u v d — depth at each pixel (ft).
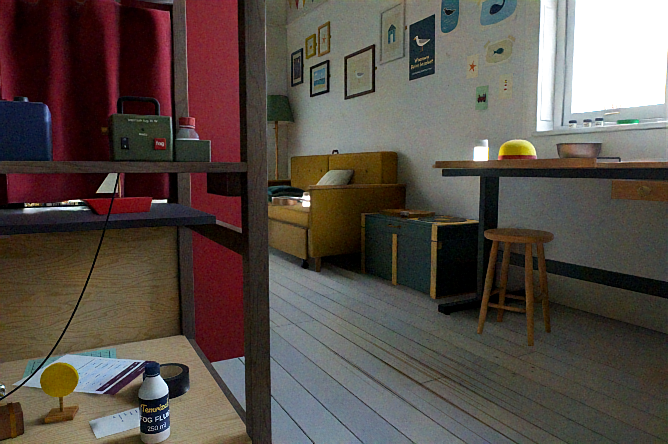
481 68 9.963
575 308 8.255
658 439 4.217
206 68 5.375
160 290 5.321
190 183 5.268
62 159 4.657
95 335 5.038
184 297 5.343
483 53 9.893
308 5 16.881
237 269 5.762
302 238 11.290
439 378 5.520
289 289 9.614
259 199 3.149
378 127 13.418
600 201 7.834
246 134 3.071
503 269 7.316
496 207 8.201
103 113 4.716
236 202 5.683
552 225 8.658
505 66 9.410
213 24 5.368
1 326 4.620
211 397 3.914
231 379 5.484
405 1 12.053
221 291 5.691
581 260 8.185
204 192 5.490
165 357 4.747
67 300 4.881
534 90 8.788
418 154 11.928
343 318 7.742
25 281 4.686
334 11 15.275
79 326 4.956
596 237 7.925
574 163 5.439
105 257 5.020
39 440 3.266
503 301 7.436
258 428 3.293
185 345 5.074
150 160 3.001
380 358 6.098
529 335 6.494
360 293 9.298
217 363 5.936
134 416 3.601
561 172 5.737
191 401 3.844
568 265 6.873
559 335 6.915
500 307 6.787
